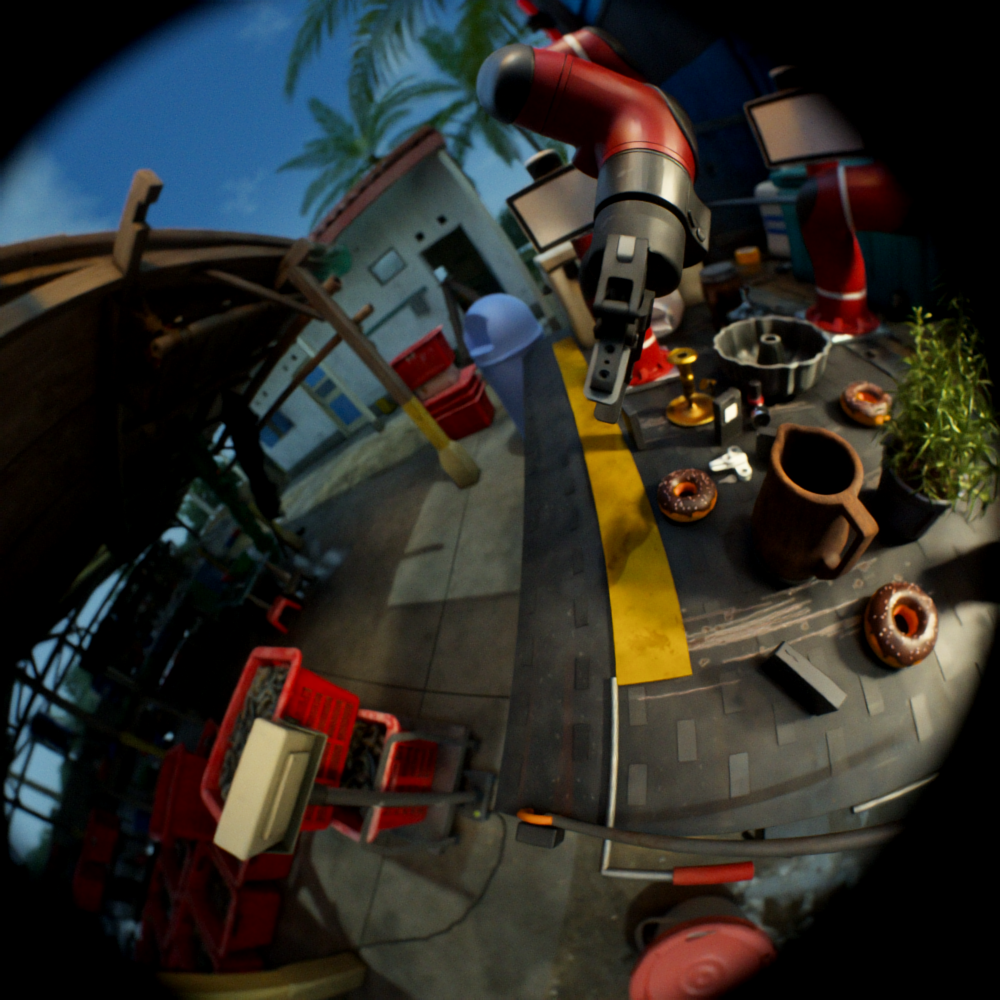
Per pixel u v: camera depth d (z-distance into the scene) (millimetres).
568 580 498
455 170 2184
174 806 774
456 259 6492
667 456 504
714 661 261
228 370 1755
